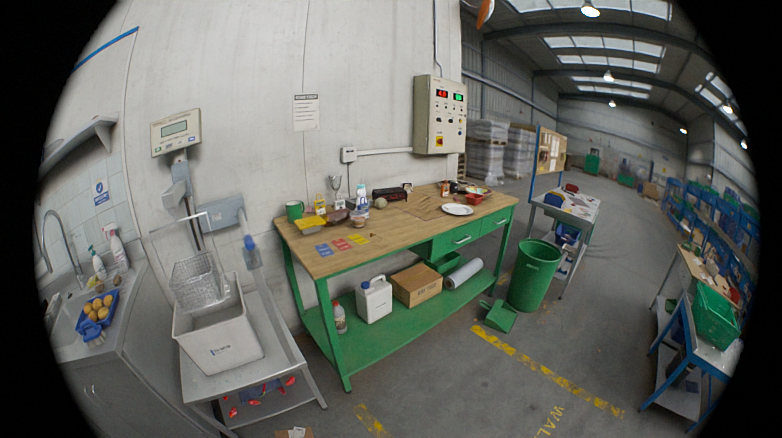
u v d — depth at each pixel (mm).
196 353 582
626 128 9534
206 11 456
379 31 1104
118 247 509
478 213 1270
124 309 378
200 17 456
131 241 618
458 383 1211
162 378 448
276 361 798
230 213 914
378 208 1305
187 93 636
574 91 11445
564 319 1596
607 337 1299
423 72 1425
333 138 1240
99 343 195
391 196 1372
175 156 662
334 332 911
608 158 11492
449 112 1509
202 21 479
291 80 957
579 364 1159
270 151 1045
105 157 395
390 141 1485
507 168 6869
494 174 6305
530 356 1327
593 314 1578
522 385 1129
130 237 620
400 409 1064
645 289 1711
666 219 4545
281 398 923
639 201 6438
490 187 5509
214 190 916
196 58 578
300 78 981
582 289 1922
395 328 1374
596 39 4096
